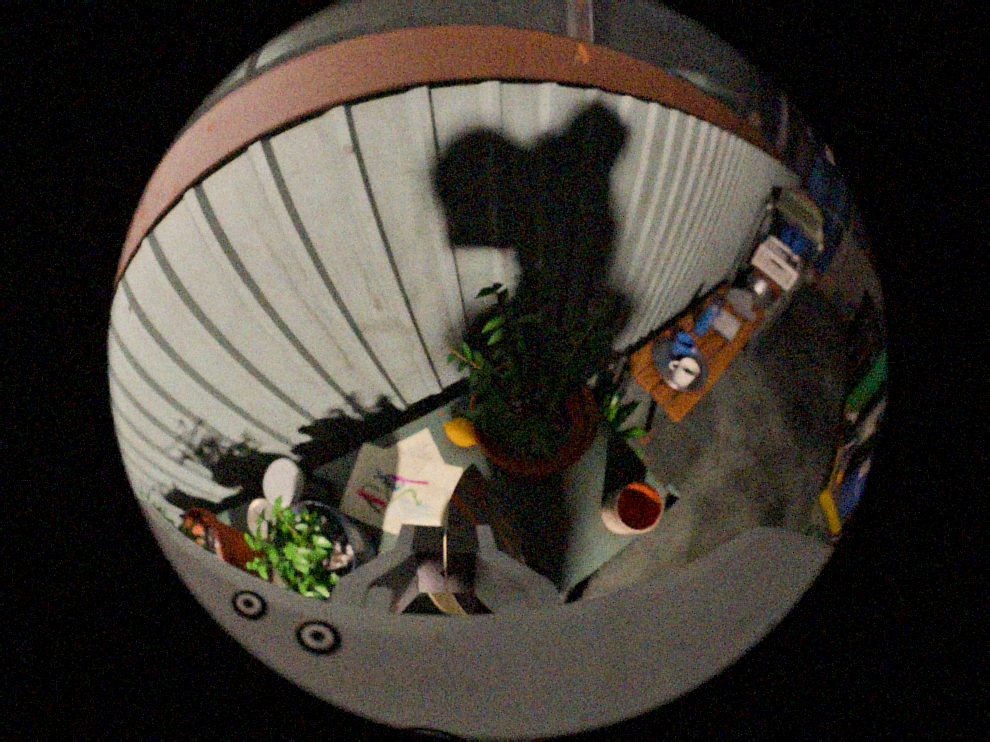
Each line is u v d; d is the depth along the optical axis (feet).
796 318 5.909
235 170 0.496
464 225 1.203
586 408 1.286
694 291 4.145
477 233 1.273
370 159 0.775
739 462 3.697
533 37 0.557
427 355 1.680
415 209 1.021
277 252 0.803
